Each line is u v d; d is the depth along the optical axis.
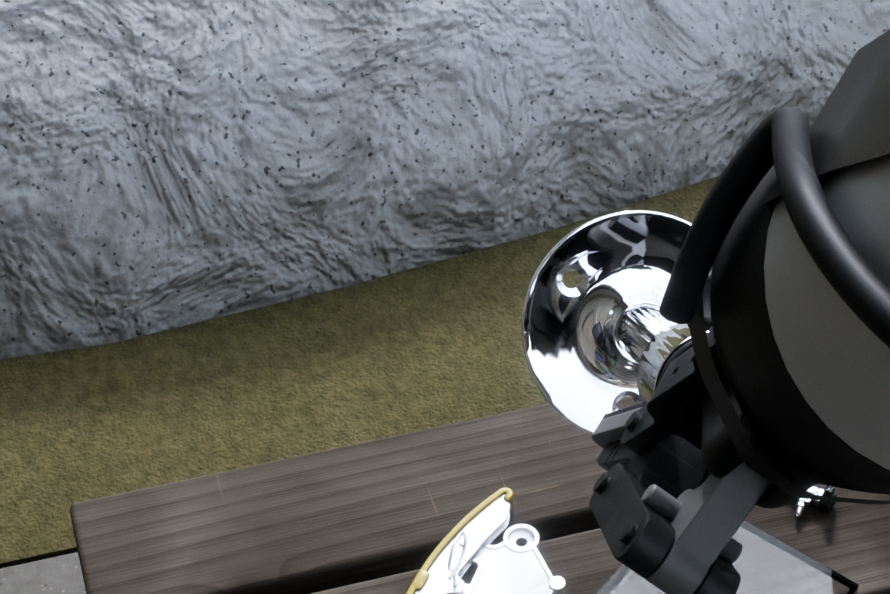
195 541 0.890
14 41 1.737
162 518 0.899
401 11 1.799
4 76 1.727
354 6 1.791
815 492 0.905
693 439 0.458
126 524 0.896
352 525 0.898
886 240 0.323
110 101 1.734
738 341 0.382
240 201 1.753
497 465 0.924
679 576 0.415
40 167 1.718
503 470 0.922
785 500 0.412
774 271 0.363
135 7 1.756
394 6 1.799
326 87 1.772
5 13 1.744
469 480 0.917
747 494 0.415
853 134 0.342
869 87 0.352
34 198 1.716
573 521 0.909
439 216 1.816
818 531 0.900
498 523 0.888
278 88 1.762
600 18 1.862
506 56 1.825
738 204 0.382
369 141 1.779
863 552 0.892
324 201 1.774
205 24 1.760
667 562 0.415
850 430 0.360
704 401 0.438
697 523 0.415
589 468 0.924
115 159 1.728
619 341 0.596
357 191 1.781
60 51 1.737
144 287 1.744
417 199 1.803
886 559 0.889
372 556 0.886
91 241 1.726
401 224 1.804
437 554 0.875
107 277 1.734
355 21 1.788
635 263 0.604
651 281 0.604
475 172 1.817
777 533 0.899
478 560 0.877
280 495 0.909
